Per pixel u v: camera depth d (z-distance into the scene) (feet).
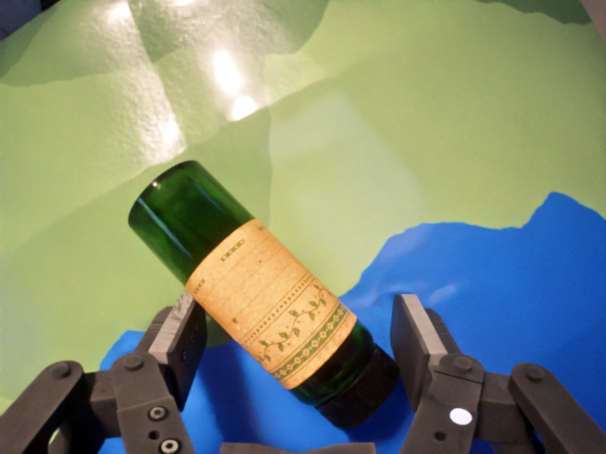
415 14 0.485
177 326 0.364
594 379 0.451
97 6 0.496
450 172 0.478
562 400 0.252
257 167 0.482
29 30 0.509
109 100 0.500
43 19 0.510
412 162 0.481
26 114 0.502
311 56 0.485
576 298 0.458
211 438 0.472
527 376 0.281
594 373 0.452
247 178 0.483
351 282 0.477
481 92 0.481
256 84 0.484
